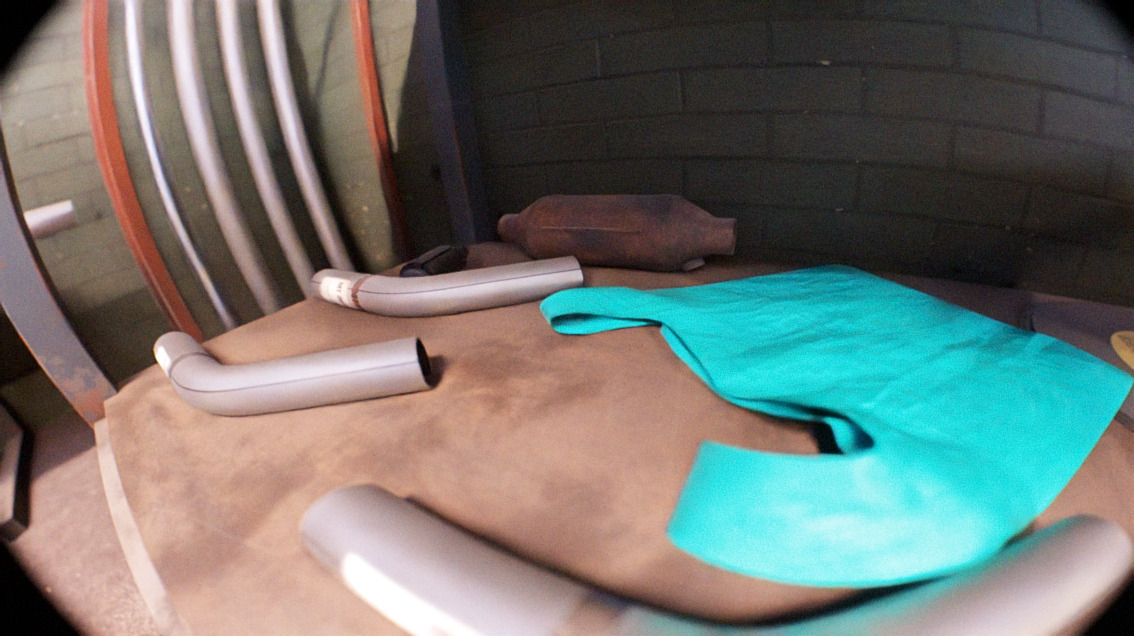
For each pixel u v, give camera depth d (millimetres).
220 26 477
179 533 119
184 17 389
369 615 99
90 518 247
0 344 321
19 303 151
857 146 387
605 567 124
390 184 740
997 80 257
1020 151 284
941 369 213
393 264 941
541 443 197
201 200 692
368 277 382
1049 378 175
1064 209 281
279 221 703
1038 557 59
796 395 204
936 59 282
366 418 221
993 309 292
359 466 180
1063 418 140
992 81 261
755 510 107
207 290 563
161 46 462
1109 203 240
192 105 477
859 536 89
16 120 259
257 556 117
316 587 108
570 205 445
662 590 112
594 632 73
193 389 201
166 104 539
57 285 434
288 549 124
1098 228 261
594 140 541
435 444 198
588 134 540
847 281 373
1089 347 190
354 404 235
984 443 145
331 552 100
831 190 430
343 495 120
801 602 97
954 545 82
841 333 277
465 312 377
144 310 619
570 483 169
